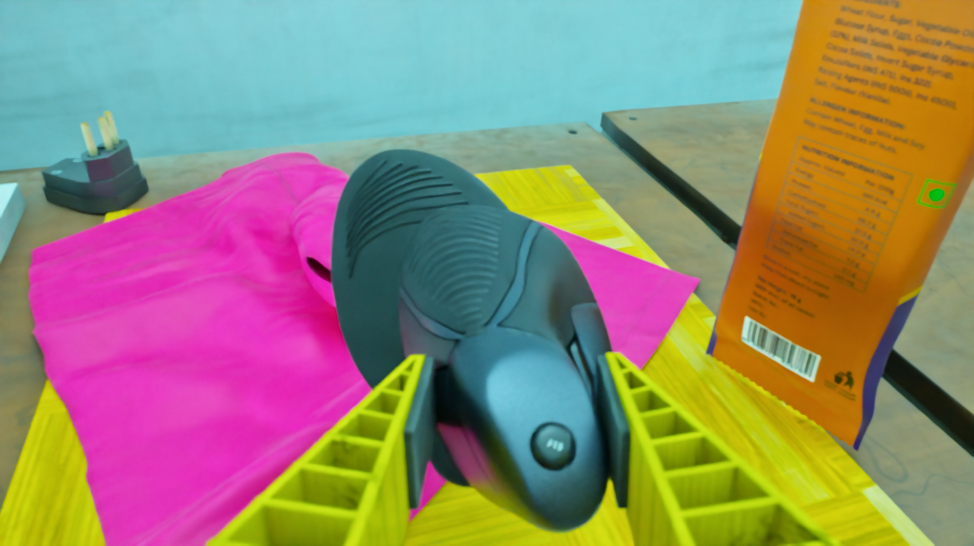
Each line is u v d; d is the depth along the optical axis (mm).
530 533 232
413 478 117
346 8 537
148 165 475
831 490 252
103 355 293
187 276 353
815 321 247
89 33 492
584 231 414
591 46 620
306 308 330
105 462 249
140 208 421
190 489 239
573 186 467
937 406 307
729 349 303
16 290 343
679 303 349
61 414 271
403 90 589
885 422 285
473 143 529
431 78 591
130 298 335
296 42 540
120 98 523
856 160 213
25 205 418
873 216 216
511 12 579
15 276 354
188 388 274
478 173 482
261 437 260
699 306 351
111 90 518
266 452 247
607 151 525
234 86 544
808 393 274
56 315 323
